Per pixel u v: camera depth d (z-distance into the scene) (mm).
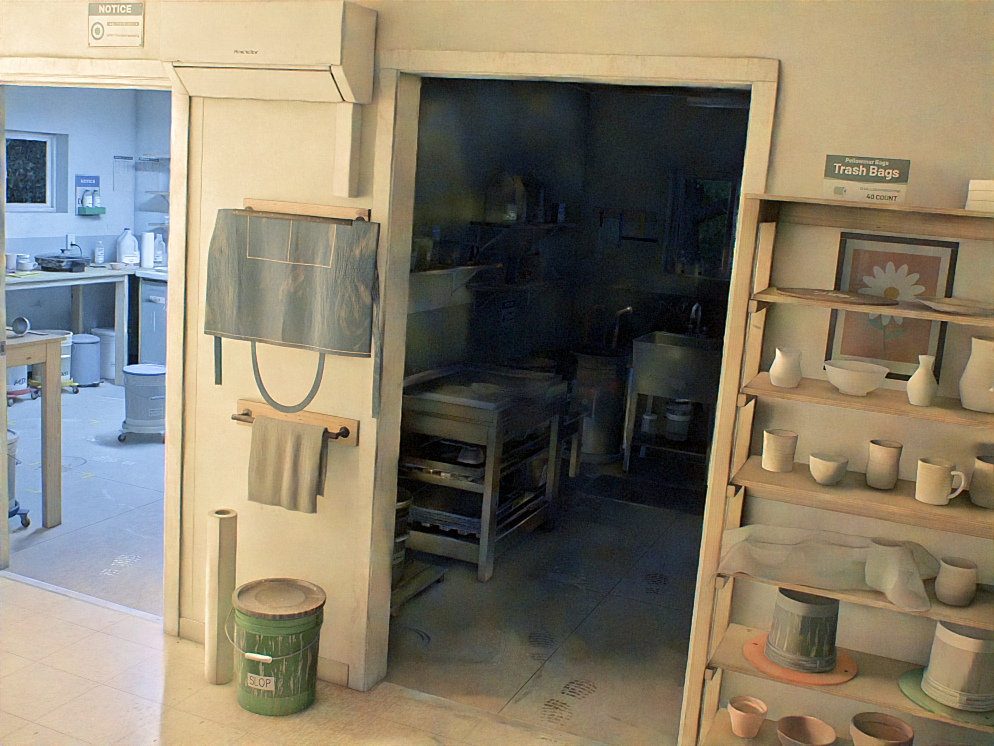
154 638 3944
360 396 3511
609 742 3448
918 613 2579
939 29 2672
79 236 8244
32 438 6516
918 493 2629
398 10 3266
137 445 6543
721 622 3074
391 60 3284
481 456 4909
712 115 6781
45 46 3850
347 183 3352
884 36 2726
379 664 3734
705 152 6831
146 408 6579
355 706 3560
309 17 3167
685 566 5138
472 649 4061
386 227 3371
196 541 3879
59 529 4995
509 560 5047
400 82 3303
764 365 2967
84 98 8088
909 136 2735
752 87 2873
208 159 3626
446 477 4831
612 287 7206
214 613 3583
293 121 3470
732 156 6766
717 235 7009
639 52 2987
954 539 2826
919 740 2935
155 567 4628
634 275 7133
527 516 5188
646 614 4520
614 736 3488
